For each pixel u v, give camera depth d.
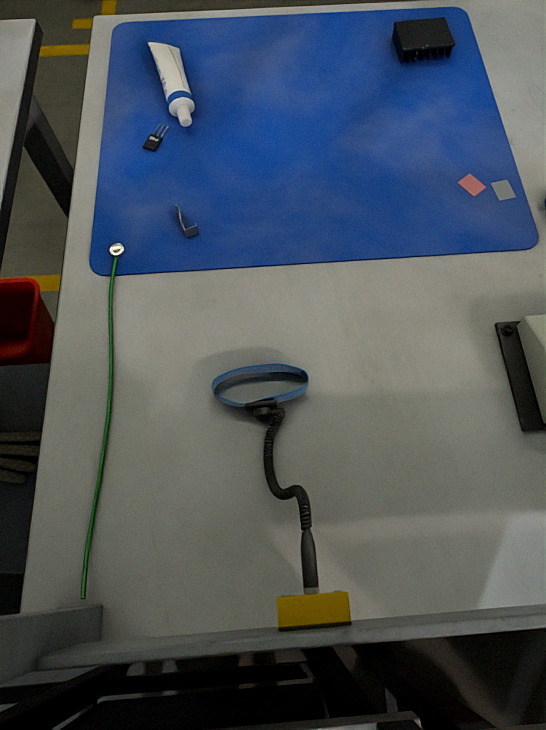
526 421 0.547
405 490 0.524
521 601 0.483
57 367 0.578
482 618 0.358
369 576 0.492
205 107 0.736
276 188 0.678
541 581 0.490
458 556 0.499
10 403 1.167
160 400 0.562
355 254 0.636
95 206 0.665
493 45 0.792
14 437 1.112
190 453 0.539
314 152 0.703
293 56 0.779
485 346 0.589
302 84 0.755
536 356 0.550
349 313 0.606
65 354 0.584
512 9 0.826
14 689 1.053
